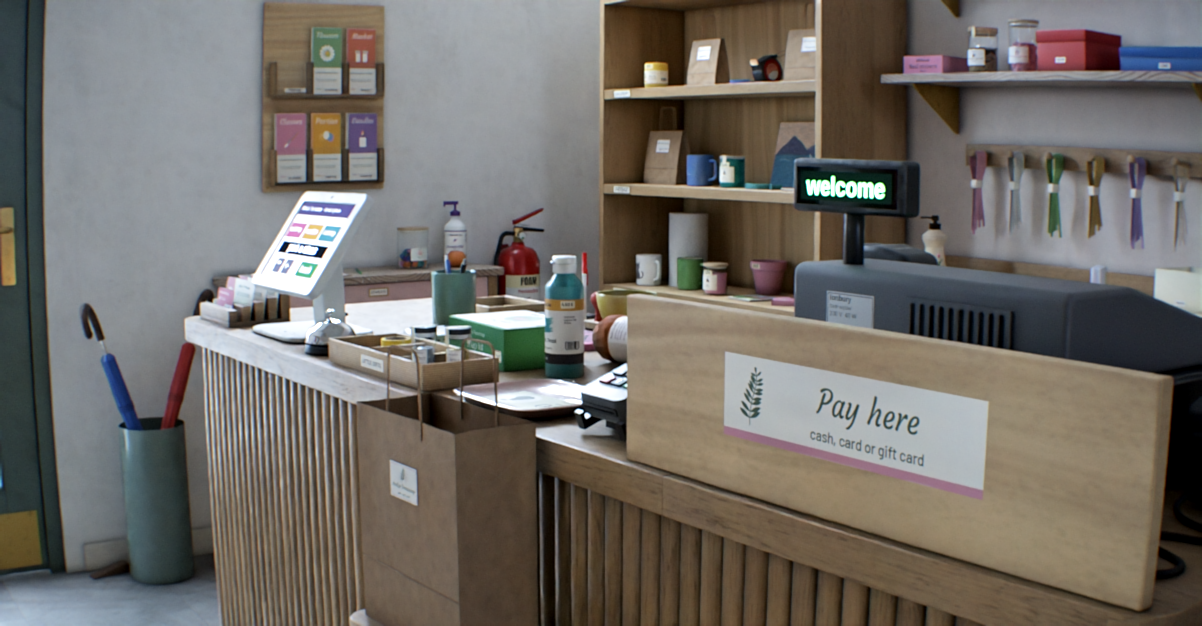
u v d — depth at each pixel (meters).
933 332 1.230
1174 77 2.702
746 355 1.177
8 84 3.498
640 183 4.338
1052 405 0.913
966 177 3.499
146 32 3.701
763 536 1.162
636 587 1.391
